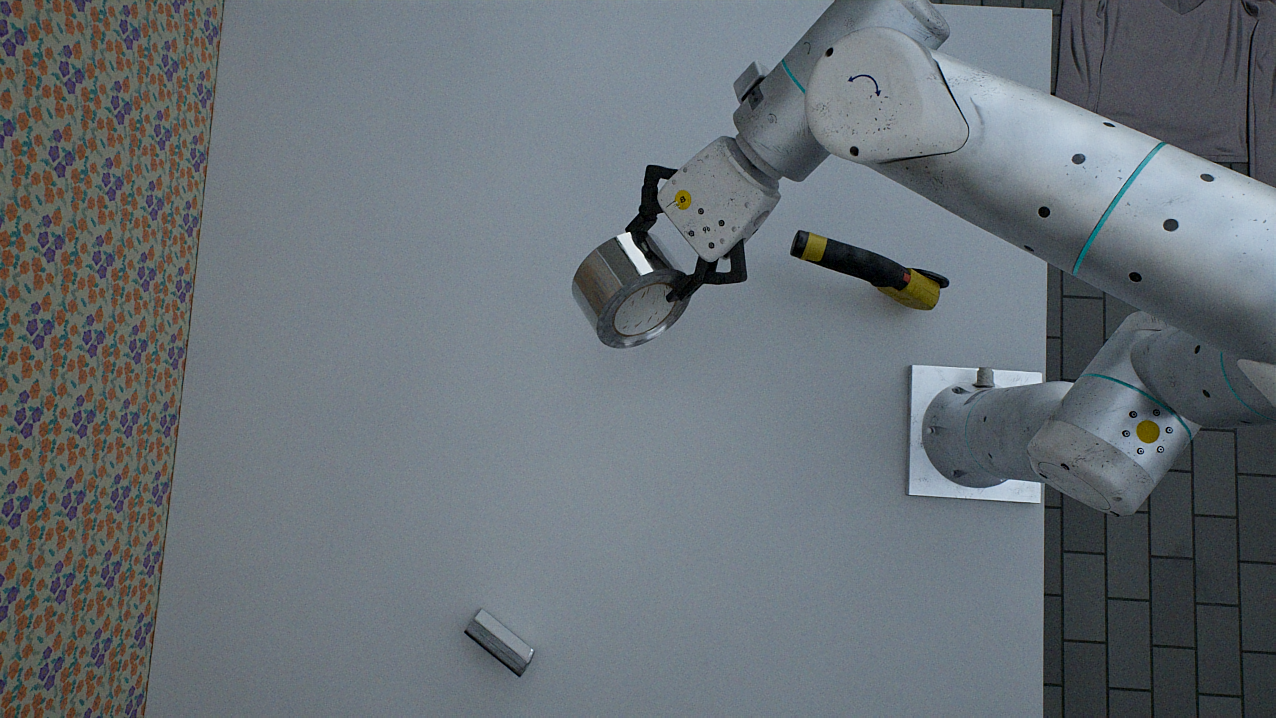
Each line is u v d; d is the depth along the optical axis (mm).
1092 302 2099
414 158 1358
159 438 1267
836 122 668
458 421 1318
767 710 1277
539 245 1345
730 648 1285
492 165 1357
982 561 1298
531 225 1348
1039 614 1291
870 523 1303
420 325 1332
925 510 1305
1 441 950
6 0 921
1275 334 545
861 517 1304
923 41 767
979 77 636
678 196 917
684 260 1343
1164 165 573
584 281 954
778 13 1382
